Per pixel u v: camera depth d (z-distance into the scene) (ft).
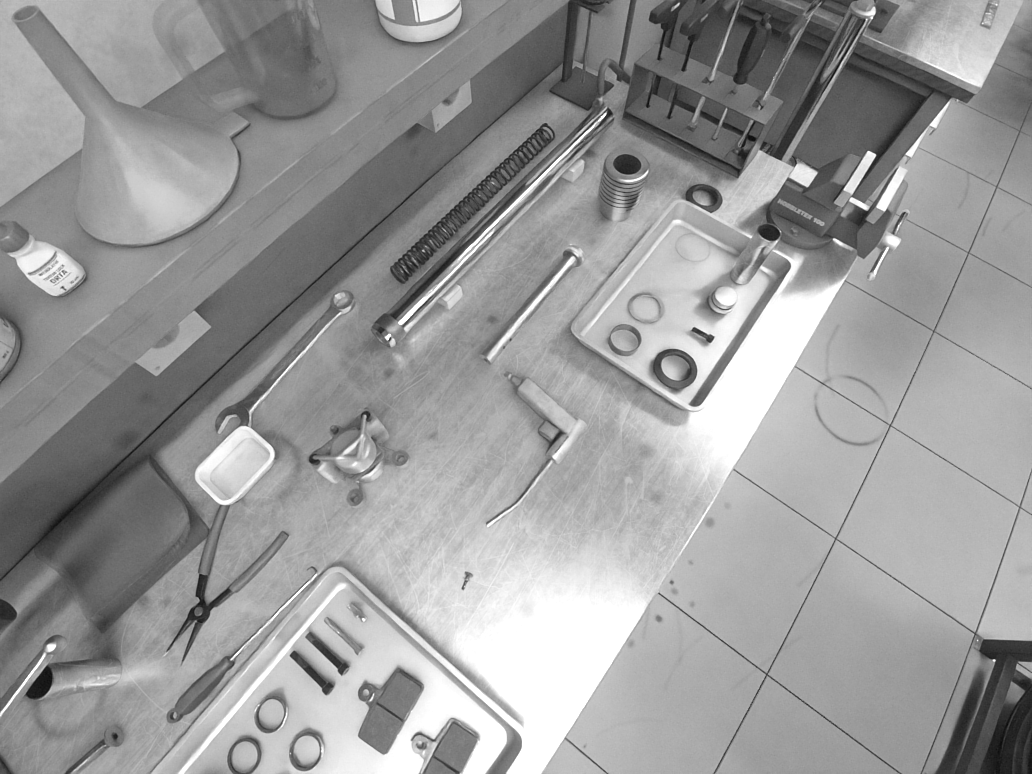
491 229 2.483
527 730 1.780
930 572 4.726
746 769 4.113
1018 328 5.811
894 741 4.168
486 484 2.140
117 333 1.152
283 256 2.312
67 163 1.393
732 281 2.543
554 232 2.676
